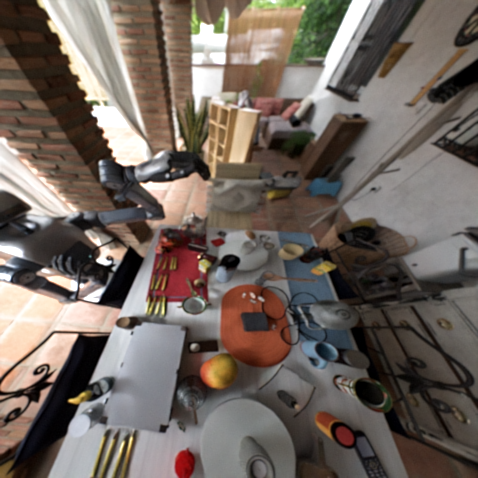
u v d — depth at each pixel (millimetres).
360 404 550
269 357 623
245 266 822
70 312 1467
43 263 761
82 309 1484
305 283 829
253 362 613
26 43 663
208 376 518
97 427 516
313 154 2703
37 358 1251
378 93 2102
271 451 447
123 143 3989
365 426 519
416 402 939
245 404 506
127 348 595
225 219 1586
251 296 772
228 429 473
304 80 3654
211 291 802
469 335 791
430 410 884
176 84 3310
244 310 733
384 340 1147
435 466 935
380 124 2015
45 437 482
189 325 704
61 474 459
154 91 2053
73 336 1346
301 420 527
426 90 1575
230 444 455
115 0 1503
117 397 513
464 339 804
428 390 902
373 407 473
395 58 1887
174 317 725
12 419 468
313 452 459
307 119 3881
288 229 2137
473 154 1171
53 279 1673
